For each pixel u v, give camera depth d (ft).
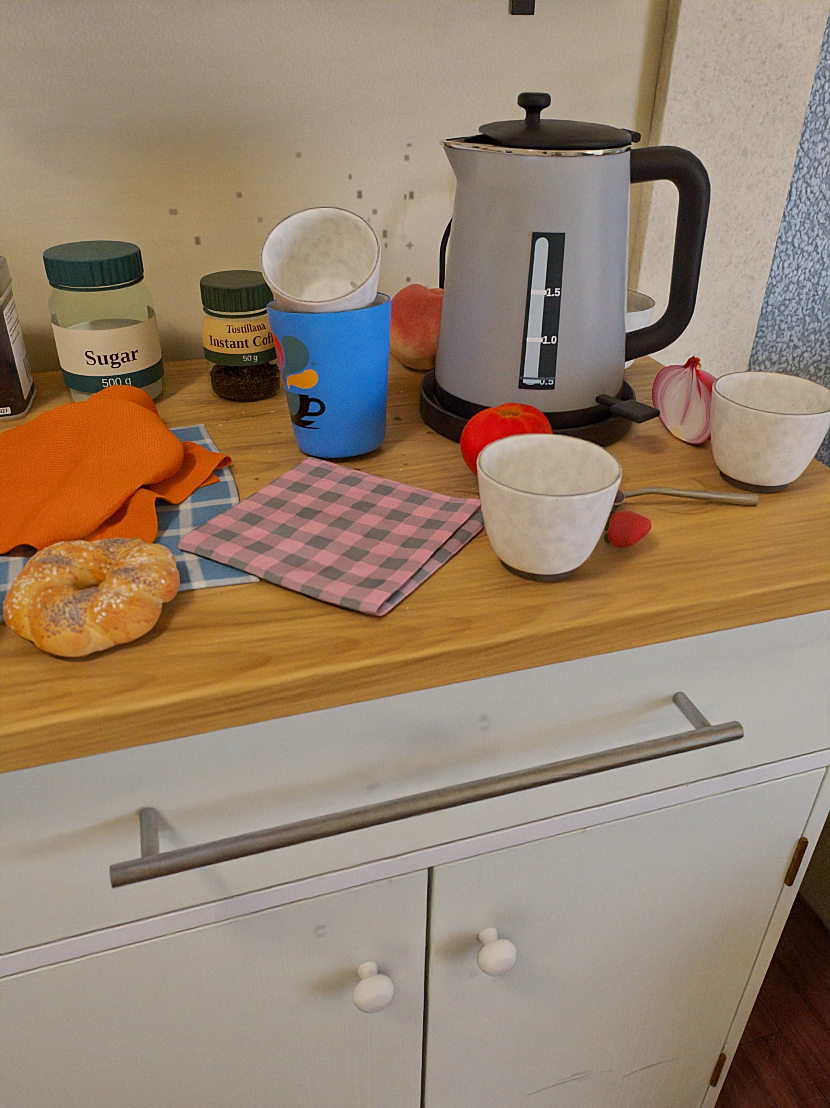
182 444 2.061
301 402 2.028
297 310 1.907
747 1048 3.681
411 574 1.642
